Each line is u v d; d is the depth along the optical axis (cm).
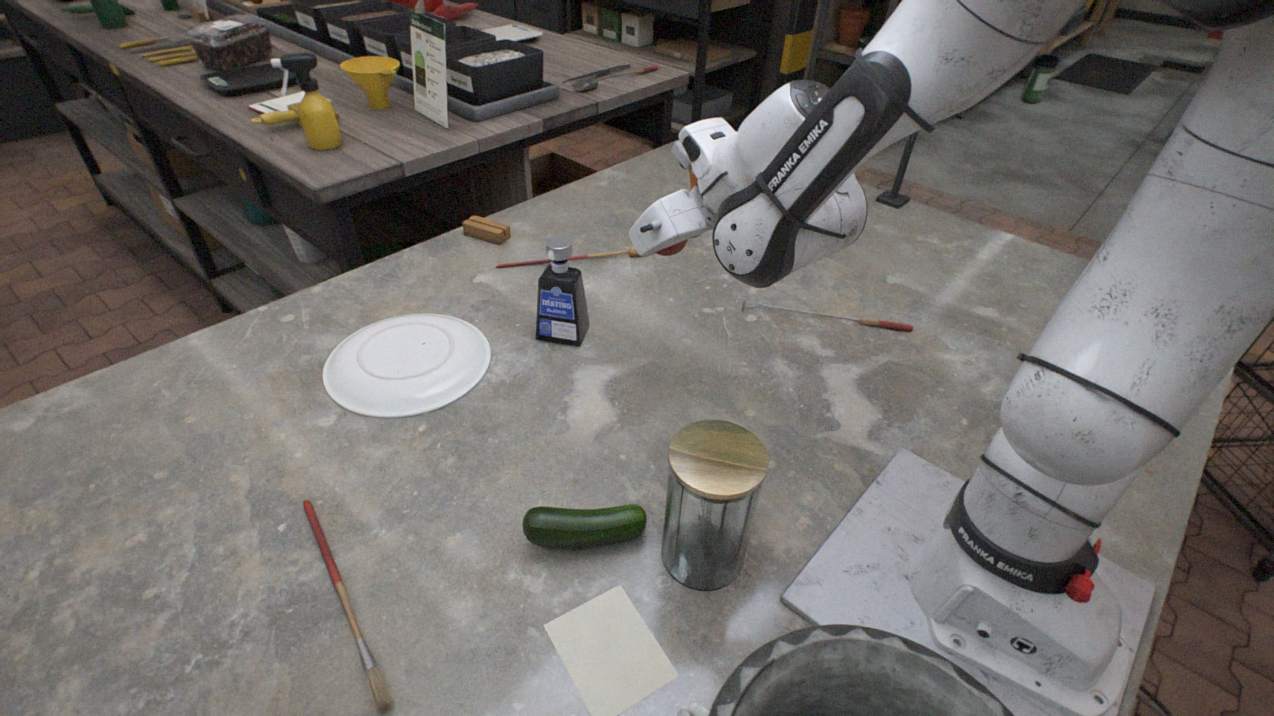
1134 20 702.5
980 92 52.3
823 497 86.5
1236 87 39.2
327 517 81.0
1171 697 148.8
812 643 41.5
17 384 211.1
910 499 85.5
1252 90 38.4
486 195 186.9
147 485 83.8
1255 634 161.6
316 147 136.9
